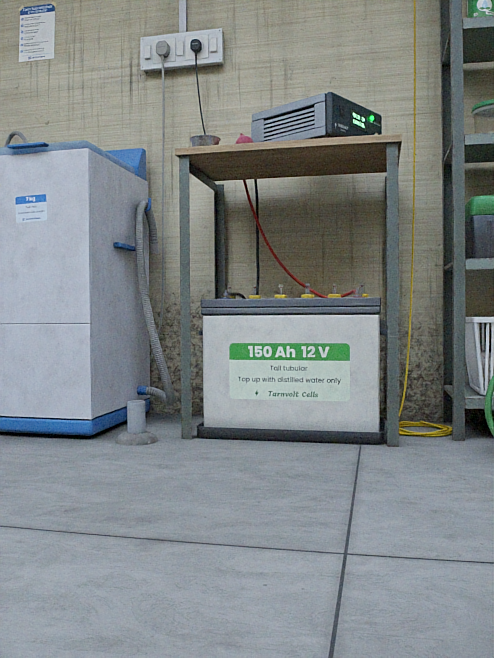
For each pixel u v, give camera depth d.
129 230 1.970
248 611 0.718
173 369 2.172
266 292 2.093
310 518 1.049
